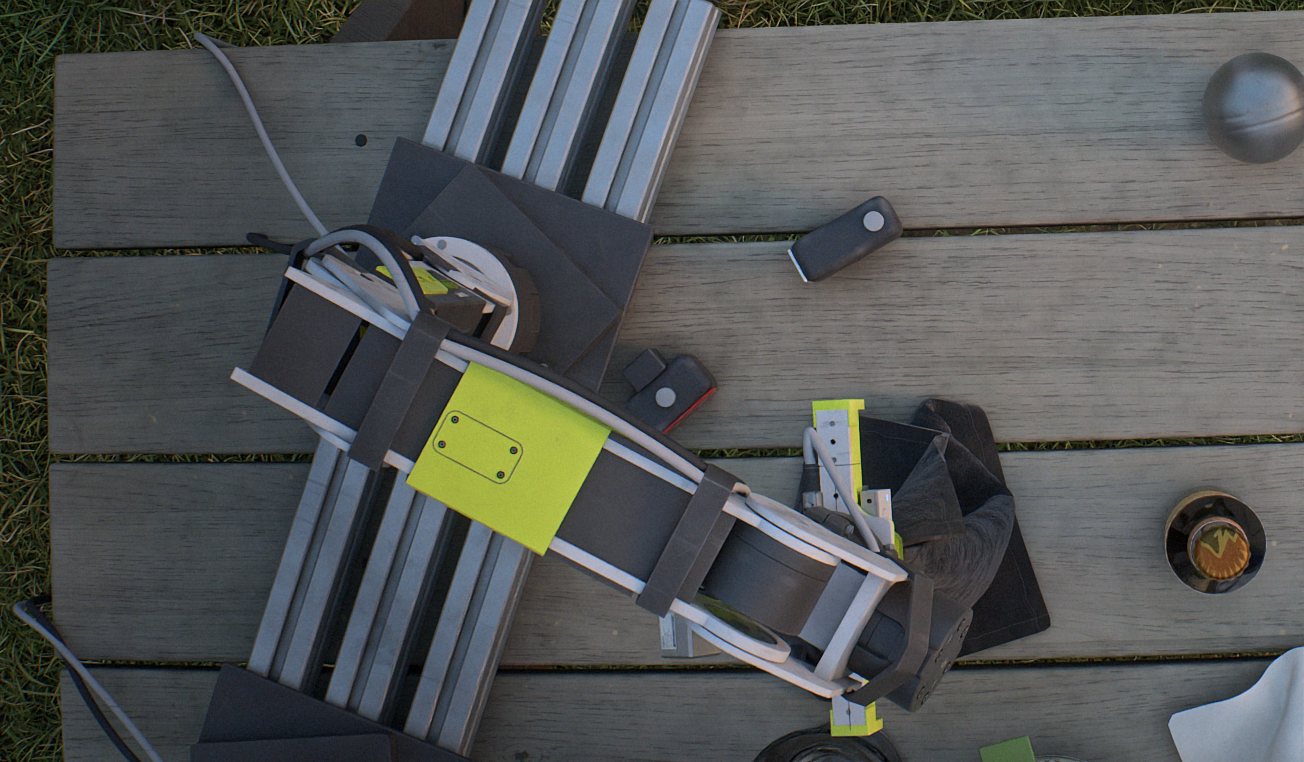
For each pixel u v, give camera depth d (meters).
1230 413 1.598
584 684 1.578
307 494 1.551
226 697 1.530
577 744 1.574
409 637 1.555
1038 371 1.601
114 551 1.586
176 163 1.615
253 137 1.617
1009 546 1.584
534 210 1.565
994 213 1.612
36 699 2.297
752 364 1.601
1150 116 1.619
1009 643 1.582
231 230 1.610
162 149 1.616
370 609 1.543
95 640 1.579
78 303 1.604
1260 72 1.555
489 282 1.447
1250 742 1.565
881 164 1.615
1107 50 1.624
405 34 1.803
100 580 1.584
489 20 1.588
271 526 1.588
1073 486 1.593
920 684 1.194
